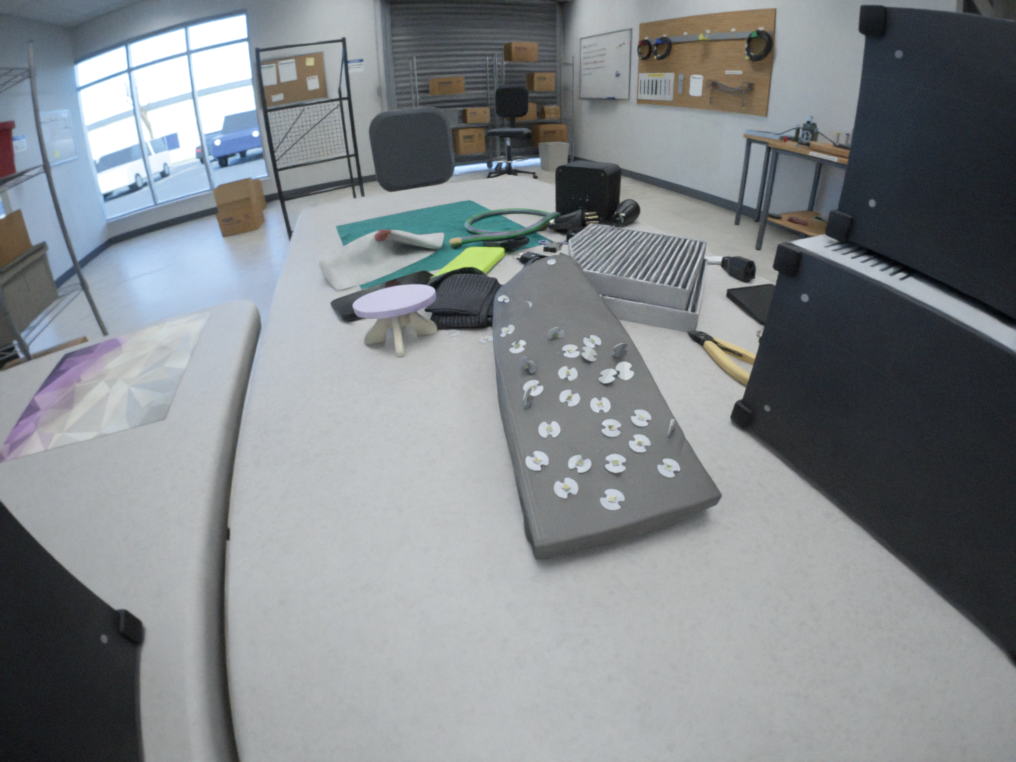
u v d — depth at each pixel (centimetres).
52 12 162.8
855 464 25.0
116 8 247.5
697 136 396.3
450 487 30.2
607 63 485.0
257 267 265.7
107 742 6.1
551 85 533.4
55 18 177.3
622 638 20.2
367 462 31.9
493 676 18.1
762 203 350.1
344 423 35.8
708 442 34.2
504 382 34.0
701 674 17.8
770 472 30.8
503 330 39.6
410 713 15.7
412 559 24.6
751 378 33.2
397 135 176.2
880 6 18.3
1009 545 14.3
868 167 23.7
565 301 41.7
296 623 19.3
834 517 26.2
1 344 59.4
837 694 15.1
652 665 18.6
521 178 135.4
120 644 12.3
